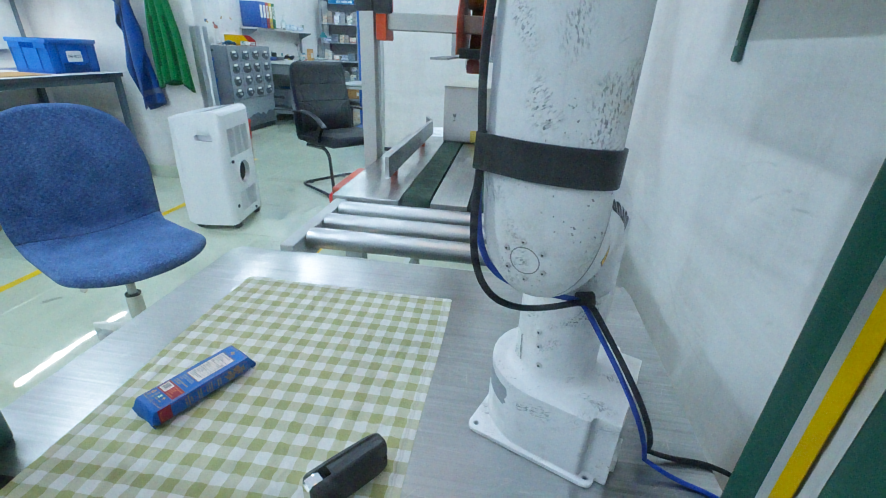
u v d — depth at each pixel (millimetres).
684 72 989
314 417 448
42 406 446
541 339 388
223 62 5045
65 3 3236
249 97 5533
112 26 3259
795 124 589
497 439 428
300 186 3656
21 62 2919
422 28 1303
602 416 370
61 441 408
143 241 1429
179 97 3420
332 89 3572
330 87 3557
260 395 472
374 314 623
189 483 376
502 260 273
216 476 383
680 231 923
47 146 1365
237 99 5294
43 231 1381
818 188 535
